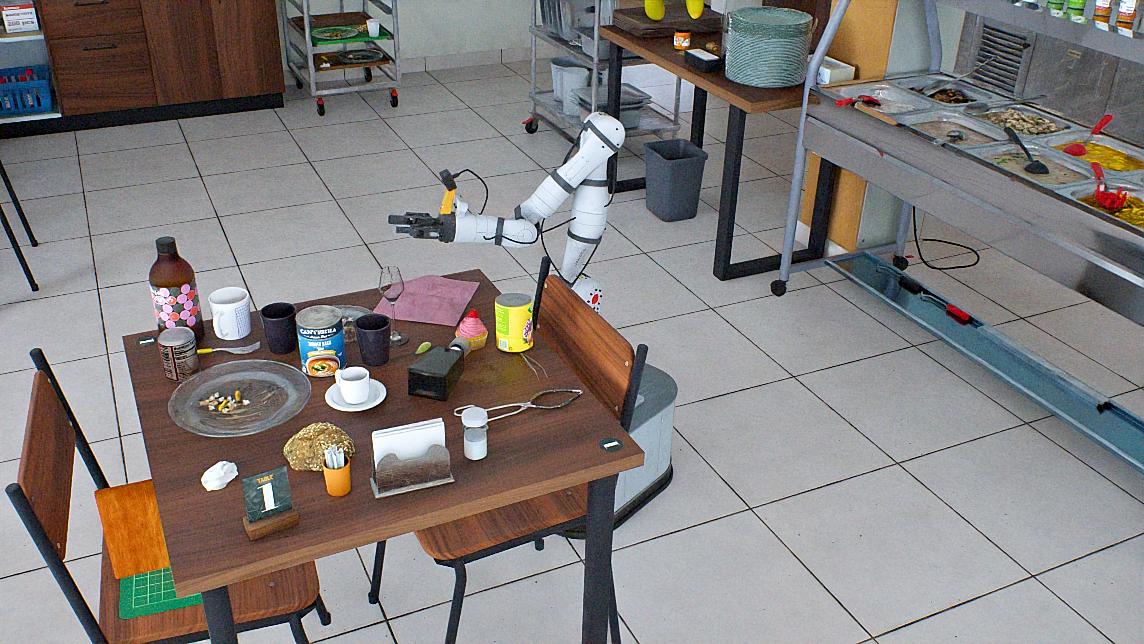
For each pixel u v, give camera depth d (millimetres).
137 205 4625
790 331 3746
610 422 1916
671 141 4632
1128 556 2730
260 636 2429
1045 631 2491
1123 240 2565
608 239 4407
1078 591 2612
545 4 5245
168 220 4489
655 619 2502
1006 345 3450
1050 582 2639
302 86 6158
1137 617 2536
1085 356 3633
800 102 3733
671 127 5074
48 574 2592
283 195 4757
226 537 1621
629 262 4216
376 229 4449
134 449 3052
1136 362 3604
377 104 5962
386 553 2685
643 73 6630
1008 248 2905
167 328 2087
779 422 3241
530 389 2008
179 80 5522
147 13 5307
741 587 2603
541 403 1966
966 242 4455
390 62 5827
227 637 1661
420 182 4929
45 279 3984
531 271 4127
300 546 1606
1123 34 2638
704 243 4391
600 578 1991
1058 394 3221
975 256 4334
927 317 3641
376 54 5956
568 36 5107
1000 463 3077
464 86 6304
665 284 4052
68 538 2709
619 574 2635
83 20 5197
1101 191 2770
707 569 2657
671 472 2968
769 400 3349
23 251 4194
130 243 4280
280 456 1806
